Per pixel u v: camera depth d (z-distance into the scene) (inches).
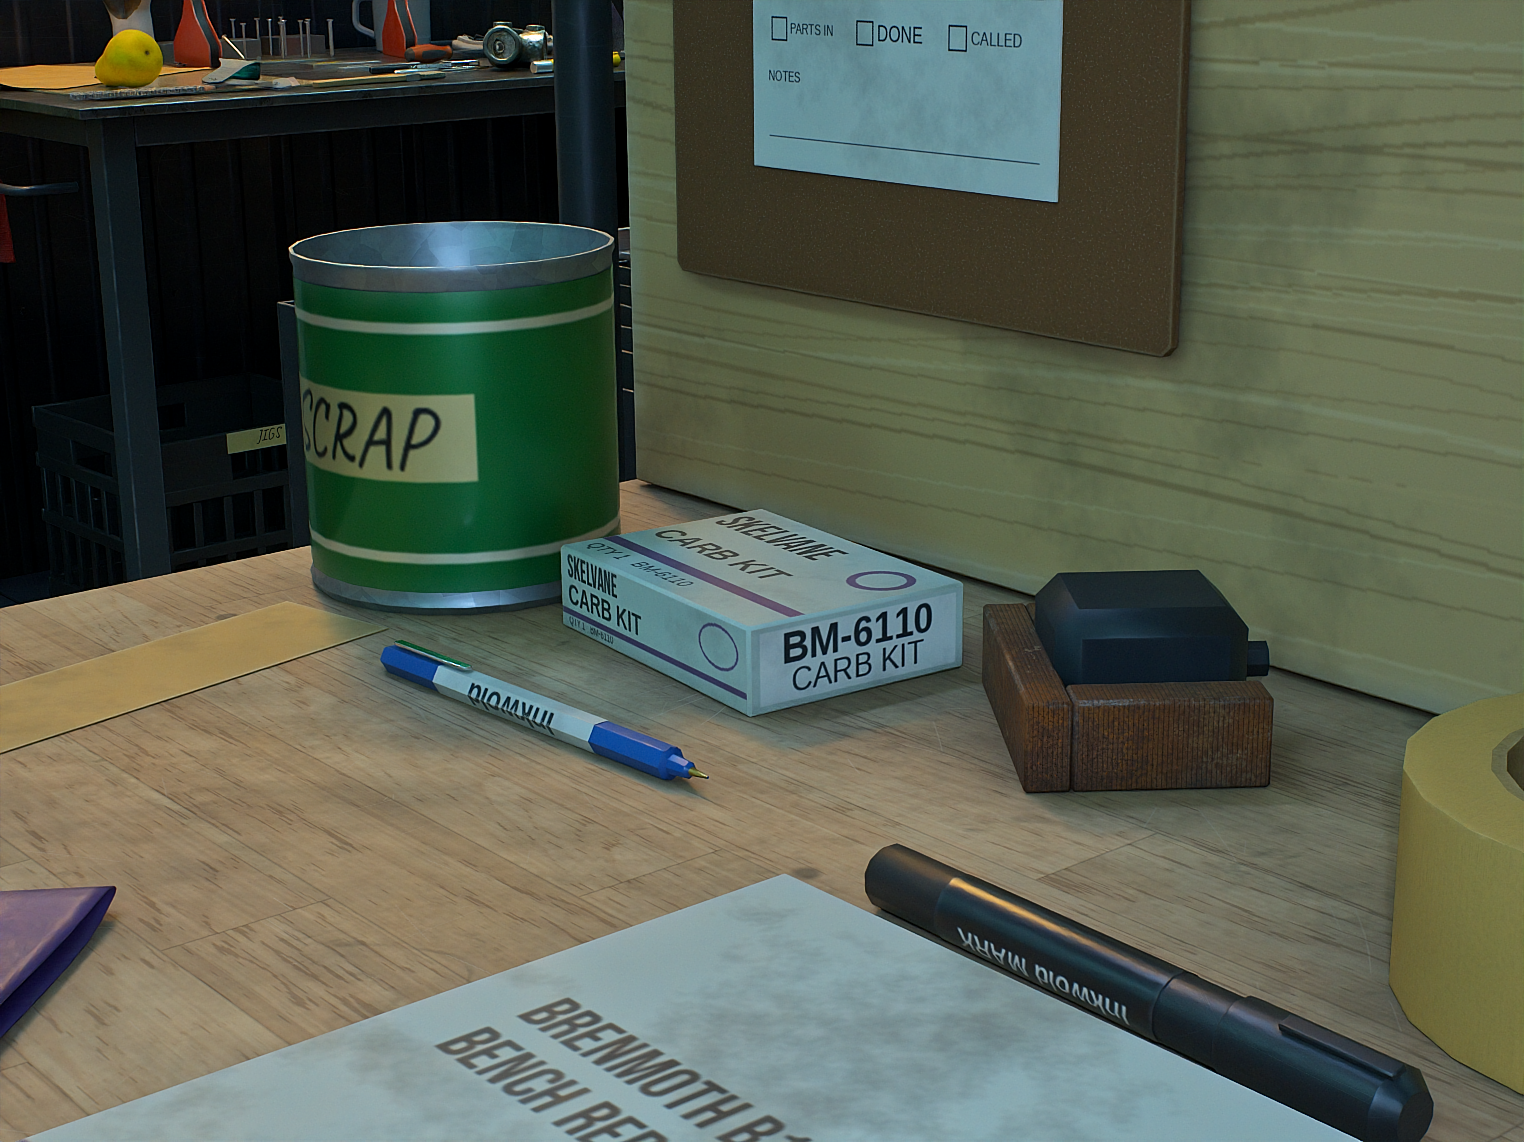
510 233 31.72
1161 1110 15.73
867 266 30.21
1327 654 25.95
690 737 24.84
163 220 135.10
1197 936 19.99
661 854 21.83
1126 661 23.63
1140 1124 15.55
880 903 20.36
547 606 29.47
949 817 22.62
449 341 28.17
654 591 26.66
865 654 26.10
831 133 30.22
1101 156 26.84
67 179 130.94
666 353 34.26
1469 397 23.94
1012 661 24.14
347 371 28.62
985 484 29.63
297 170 139.93
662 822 22.58
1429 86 23.63
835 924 18.62
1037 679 23.58
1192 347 26.62
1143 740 23.05
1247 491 26.40
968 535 30.04
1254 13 25.12
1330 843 21.90
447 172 146.61
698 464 34.16
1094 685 23.38
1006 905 19.26
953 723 25.16
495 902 20.83
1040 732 22.99
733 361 33.09
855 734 24.87
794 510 32.65
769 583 26.71
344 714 25.67
